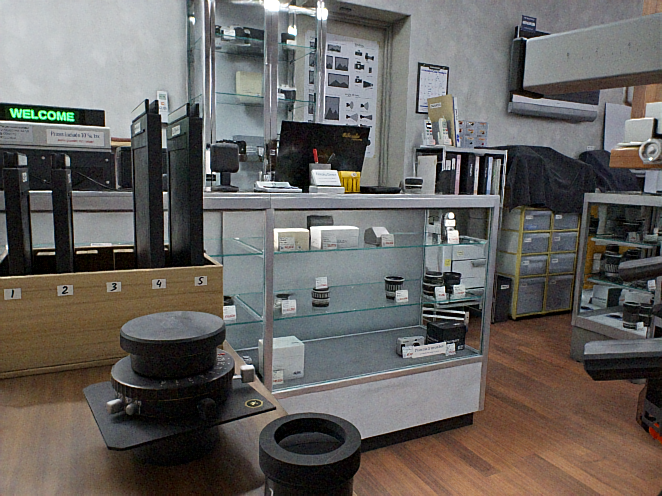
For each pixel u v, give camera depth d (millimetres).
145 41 2520
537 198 3352
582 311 2781
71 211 546
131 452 324
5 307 421
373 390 1743
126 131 2541
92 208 1262
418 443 1866
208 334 308
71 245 529
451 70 3377
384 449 1819
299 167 1687
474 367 1944
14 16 2267
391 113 3415
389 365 1827
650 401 1965
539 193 3348
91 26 2407
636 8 4107
